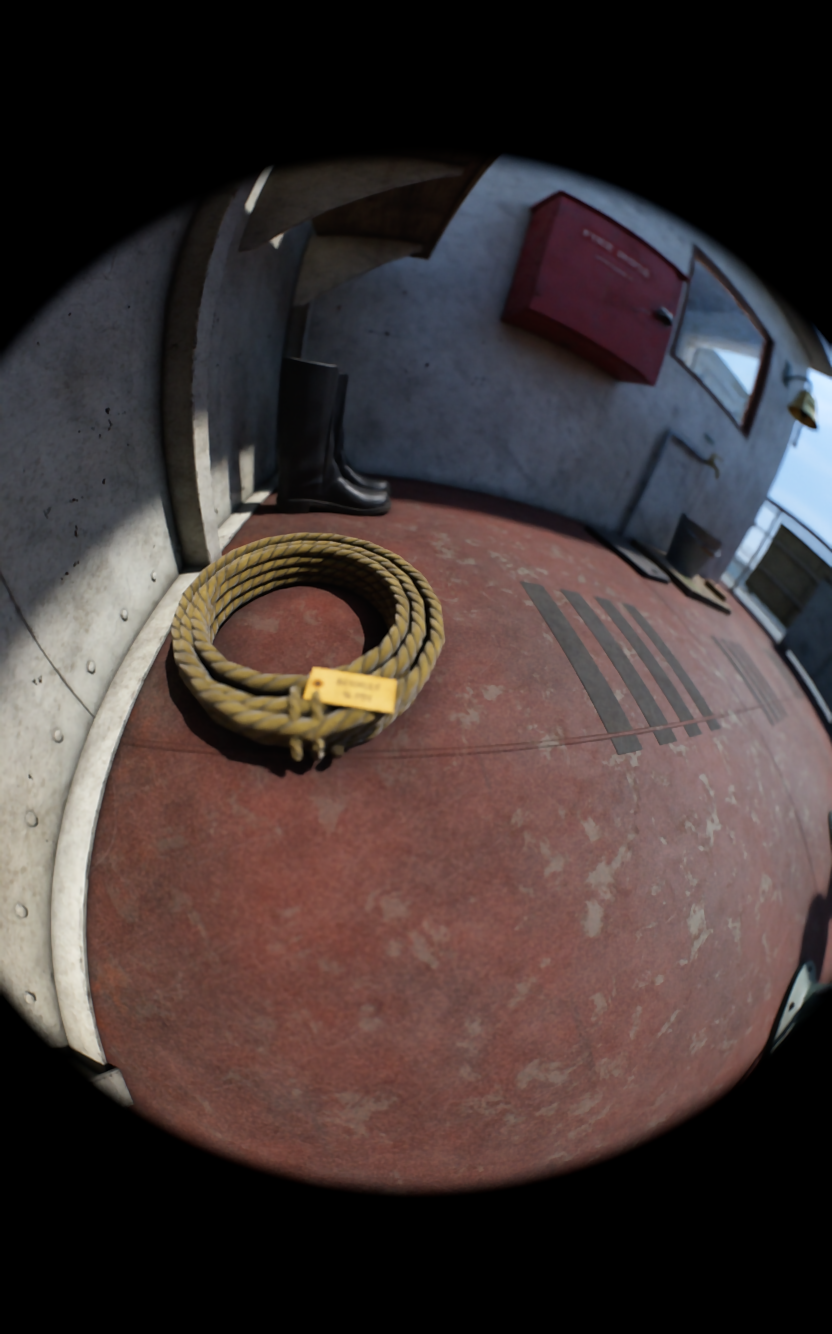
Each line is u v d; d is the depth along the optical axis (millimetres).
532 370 724
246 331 314
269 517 609
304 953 157
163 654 307
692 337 716
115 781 195
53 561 137
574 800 290
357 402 795
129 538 256
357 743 293
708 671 580
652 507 1179
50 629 148
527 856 243
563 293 358
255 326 333
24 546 95
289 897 186
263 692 243
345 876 208
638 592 783
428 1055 108
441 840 244
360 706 243
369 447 934
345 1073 86
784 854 232
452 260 371
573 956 175
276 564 399
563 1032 119
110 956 88
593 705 396
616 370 618
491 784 290
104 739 209
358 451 939
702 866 237
